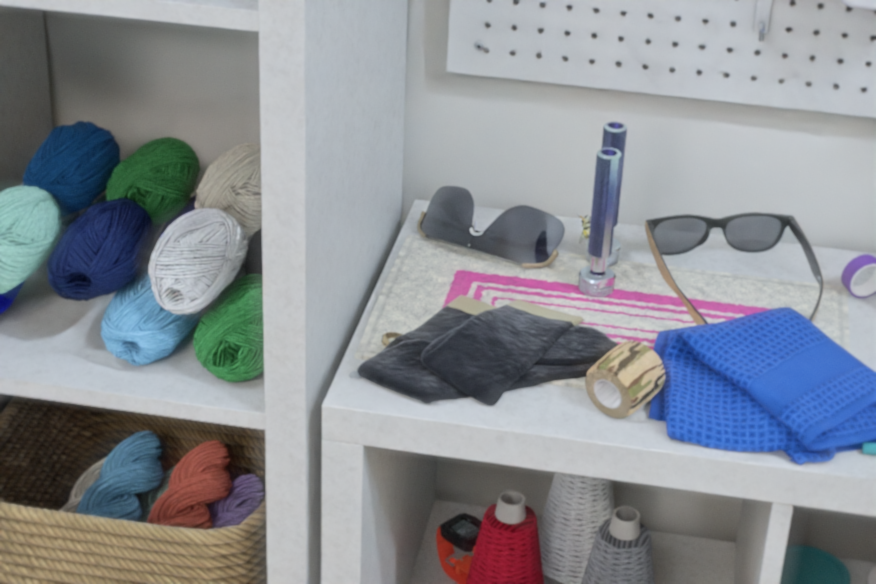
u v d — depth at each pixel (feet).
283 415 4.551
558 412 4.522
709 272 5.211
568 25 5.198
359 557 4.741
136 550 4.970
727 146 5.385
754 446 4.375
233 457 6.072
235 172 4.973
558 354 4.685
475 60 5.310
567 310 4.973
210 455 5.814
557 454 4.448
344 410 4.506
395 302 4.975
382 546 5.102
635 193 5.524
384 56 5.009
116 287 4.632
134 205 4.810
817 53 5.095
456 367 4.563
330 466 4.605
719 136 5.374
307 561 4.805
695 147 5.407
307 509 4.715
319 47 4.164
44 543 5.005
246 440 6.025
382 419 4.497
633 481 4.445
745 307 5.029
